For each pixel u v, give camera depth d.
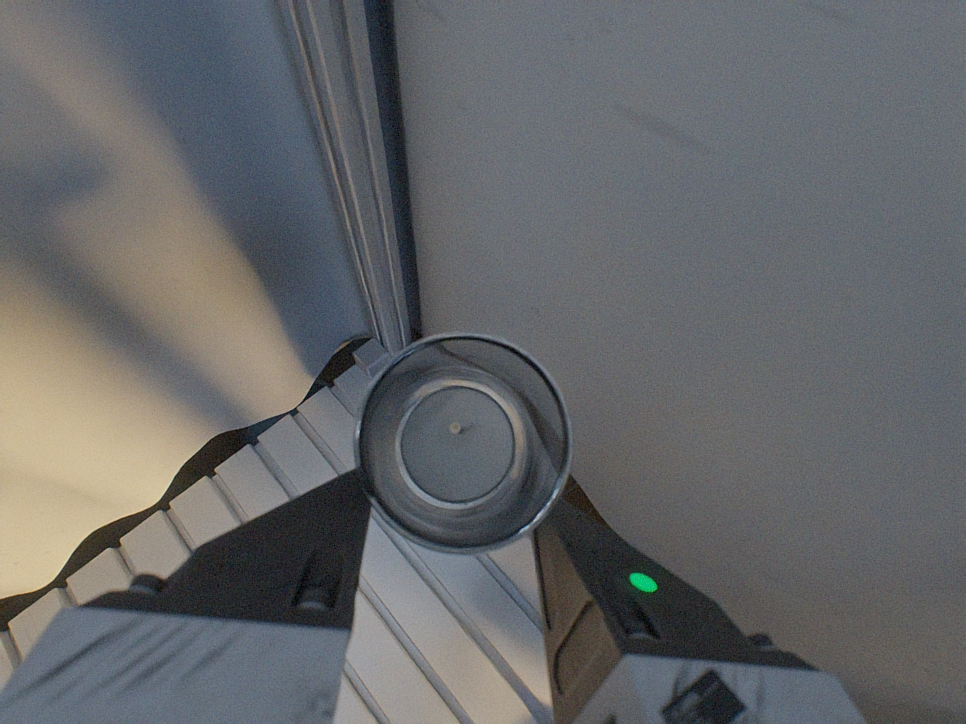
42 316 0.266
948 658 0.213
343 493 0.117
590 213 0.221
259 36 0.243
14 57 0.173
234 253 0.312
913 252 0.133
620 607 0.098
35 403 0.292
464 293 0.343
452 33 0.201
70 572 0.634
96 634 0.065
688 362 0.236
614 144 0.188
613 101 0.177
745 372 0.207
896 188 0.130
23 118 0.187
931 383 0.145
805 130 0.139
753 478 0.237
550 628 0.113
